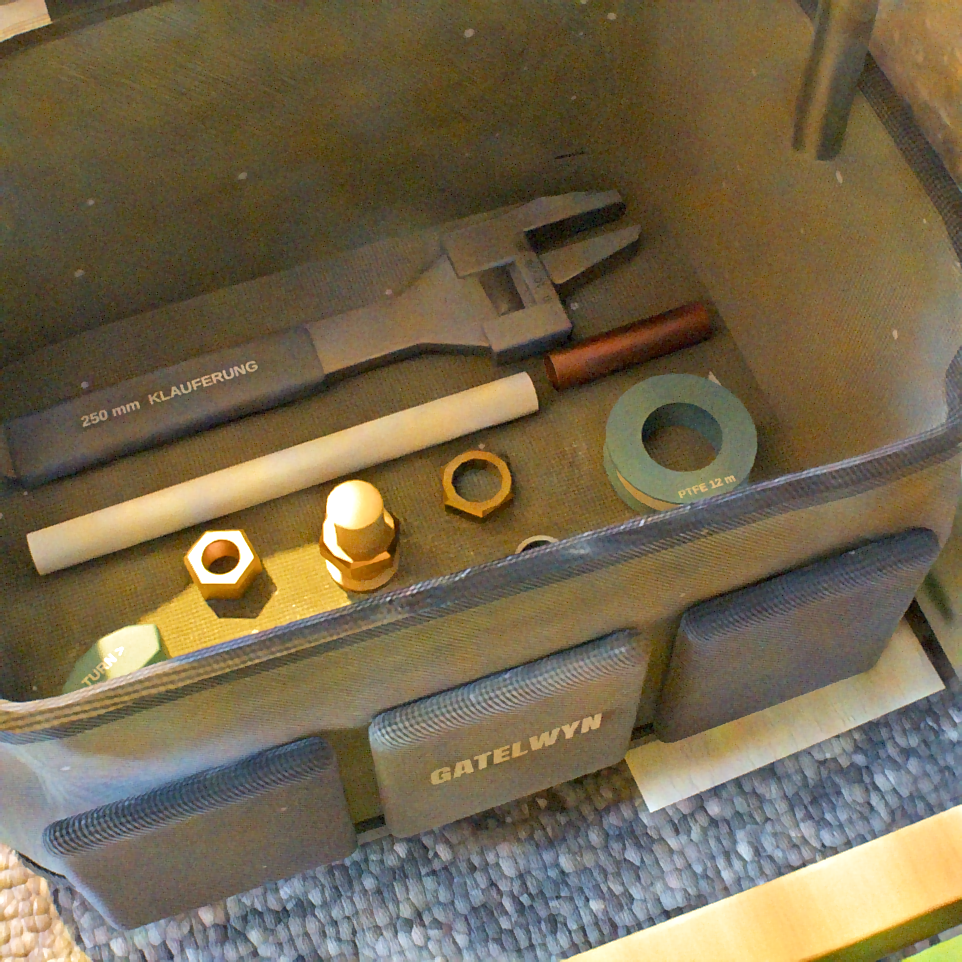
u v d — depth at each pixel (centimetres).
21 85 45.3
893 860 32.6
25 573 50.9
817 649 42.9
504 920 46.2
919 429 42.5
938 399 40.8
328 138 52.0
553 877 46.9
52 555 49.9
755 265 51.7
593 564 34.9
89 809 39.2
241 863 40.9
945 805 48.0
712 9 47.7
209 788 36.5
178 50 46.5
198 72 47.5
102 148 48.7
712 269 55.7
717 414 52.3
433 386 54.7
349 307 56.4
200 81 47.8
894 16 44.0
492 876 46.9
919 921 32.3
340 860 47.2
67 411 52.9
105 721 32.4
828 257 46.1
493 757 40.7
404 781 39.8
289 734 37.1
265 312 56.4
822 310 47.5
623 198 59.1
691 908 46.4
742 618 38.9
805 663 43.6
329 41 48.4
